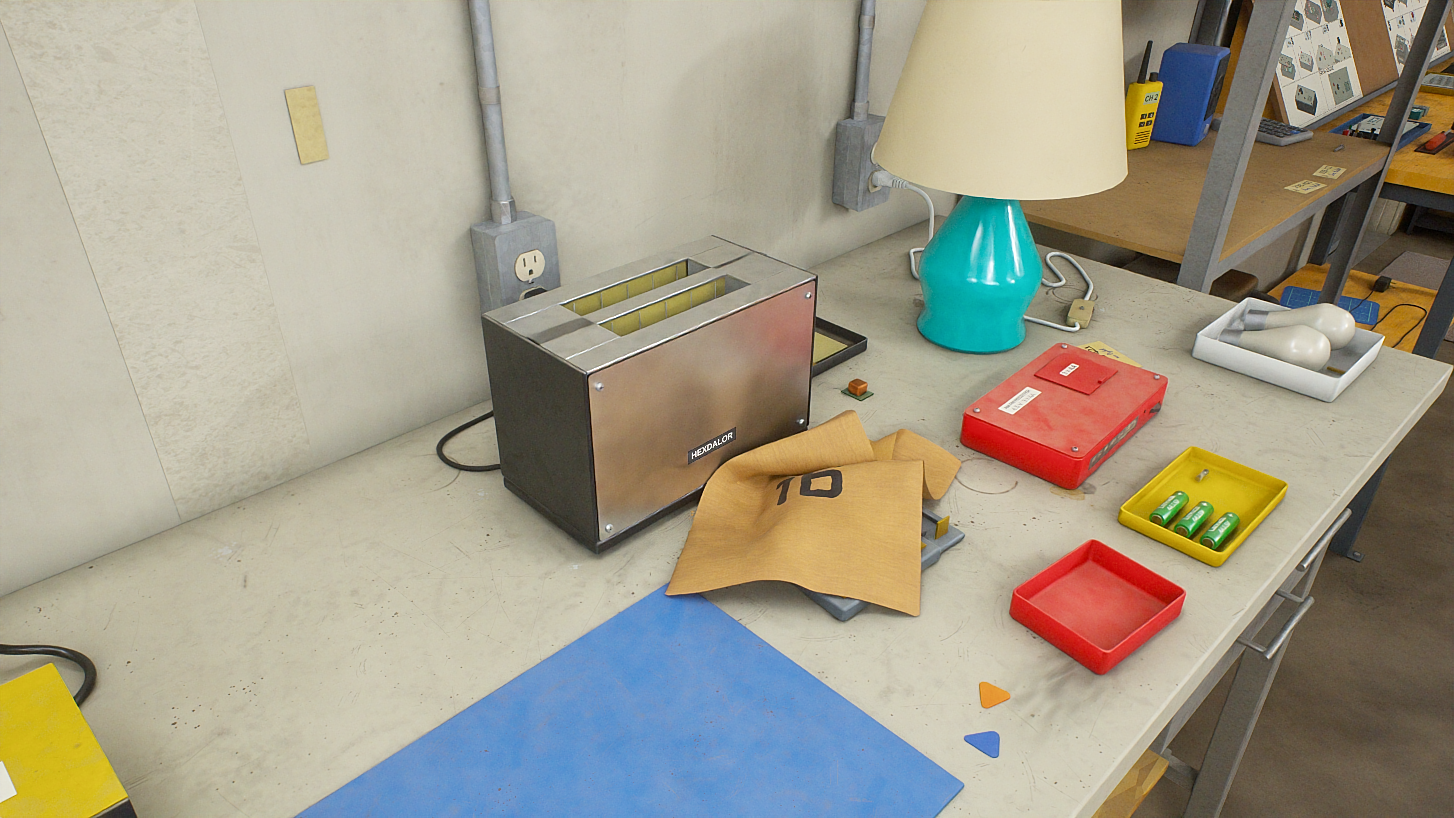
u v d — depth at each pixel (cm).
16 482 77.3
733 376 86.6
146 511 85.1
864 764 65.5
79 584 80.8
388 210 90.2
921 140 101.8
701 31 108.4
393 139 88.1
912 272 136.0
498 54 92.2
